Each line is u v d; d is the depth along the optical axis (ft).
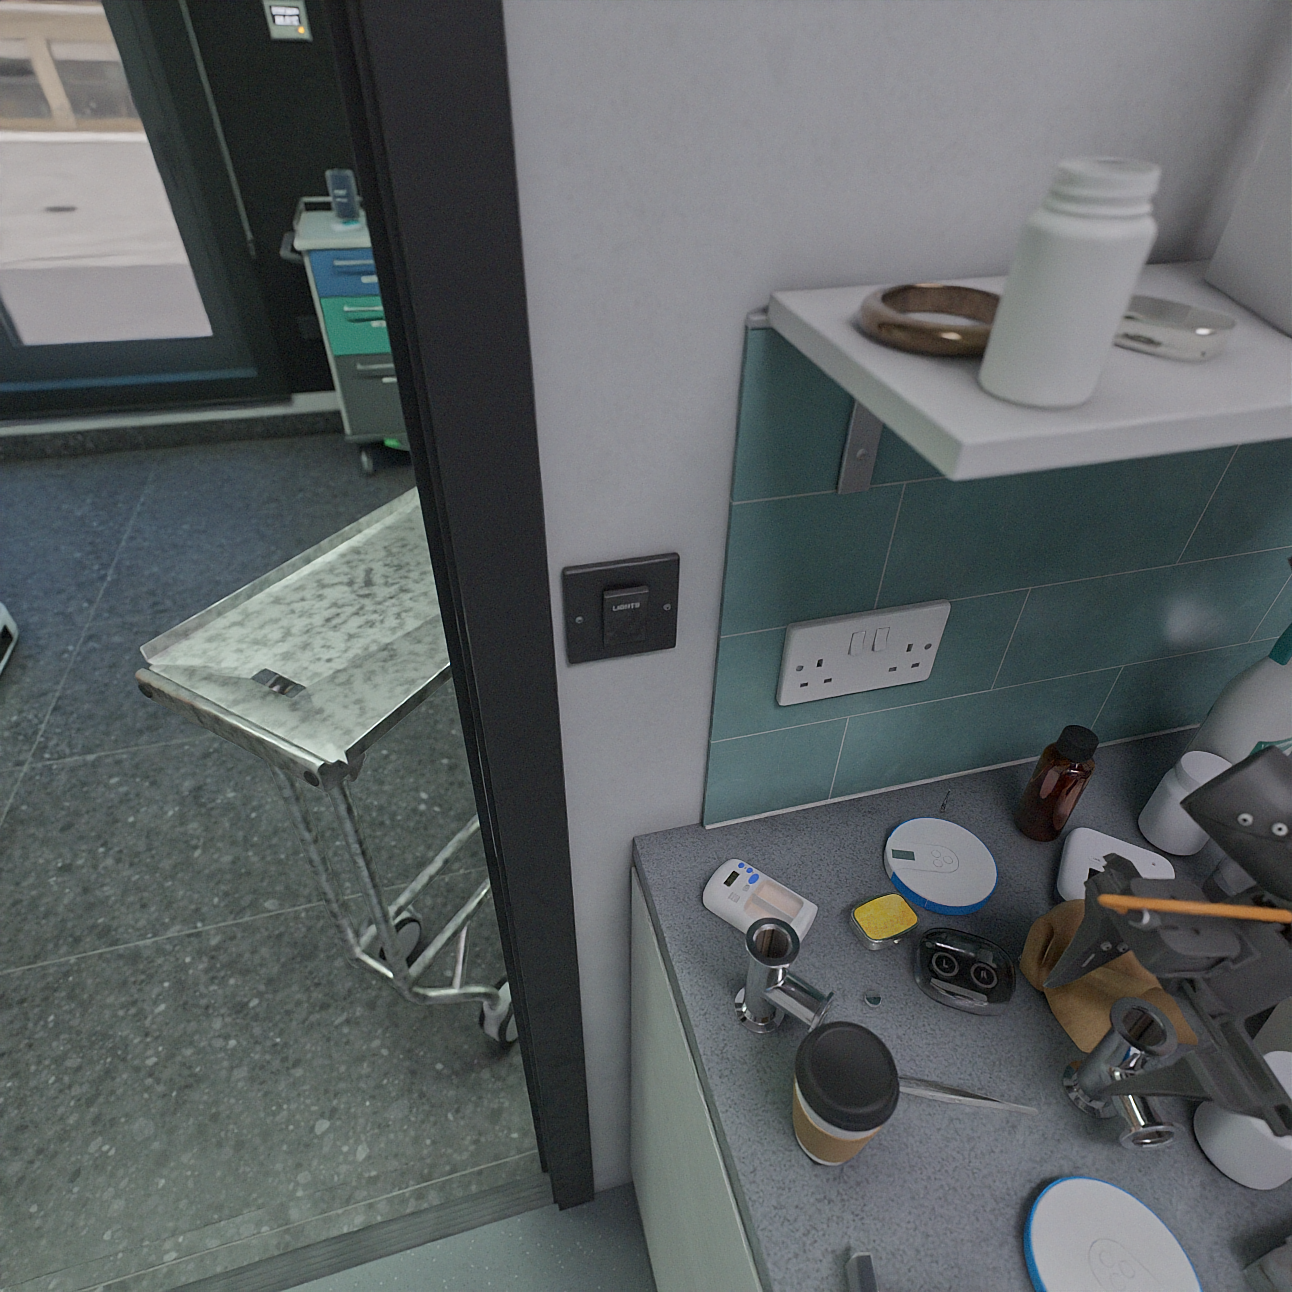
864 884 2.453
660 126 1.374
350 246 8.931
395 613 3.528
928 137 1.501
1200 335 1.270
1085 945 1.822
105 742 6.960
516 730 2.101
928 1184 1.848
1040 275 1.057
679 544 1.916
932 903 2.363
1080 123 1.562
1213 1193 1.853
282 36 8.955
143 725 7.123
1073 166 1.062
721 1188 1.990
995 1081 2.022
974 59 1.443
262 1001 5.233
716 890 2.349
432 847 6.171
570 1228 4.319
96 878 5.923
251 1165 4.525
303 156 9.713
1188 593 2.517
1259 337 1.393
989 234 1.648
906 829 2.559
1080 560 2.293
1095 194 0.994
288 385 11.226
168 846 6.145
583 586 1.880
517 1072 4.916
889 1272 1.723
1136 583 2.421
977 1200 1.827
